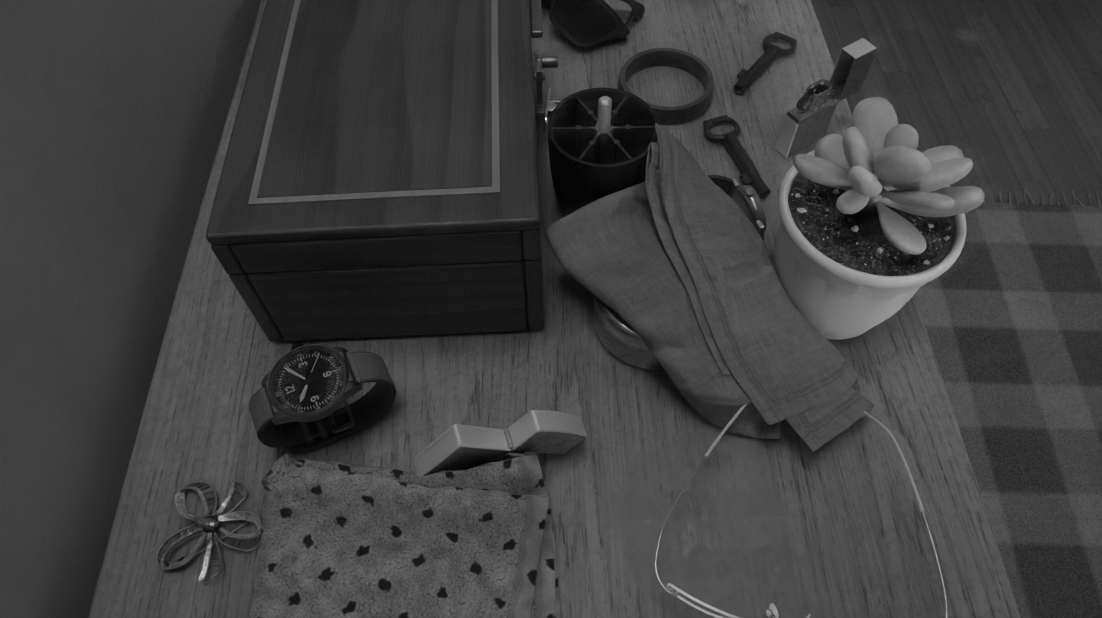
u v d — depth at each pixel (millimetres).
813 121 527
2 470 358
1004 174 1669
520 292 432
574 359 462
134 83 489
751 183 527
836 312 425
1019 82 1830
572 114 489
